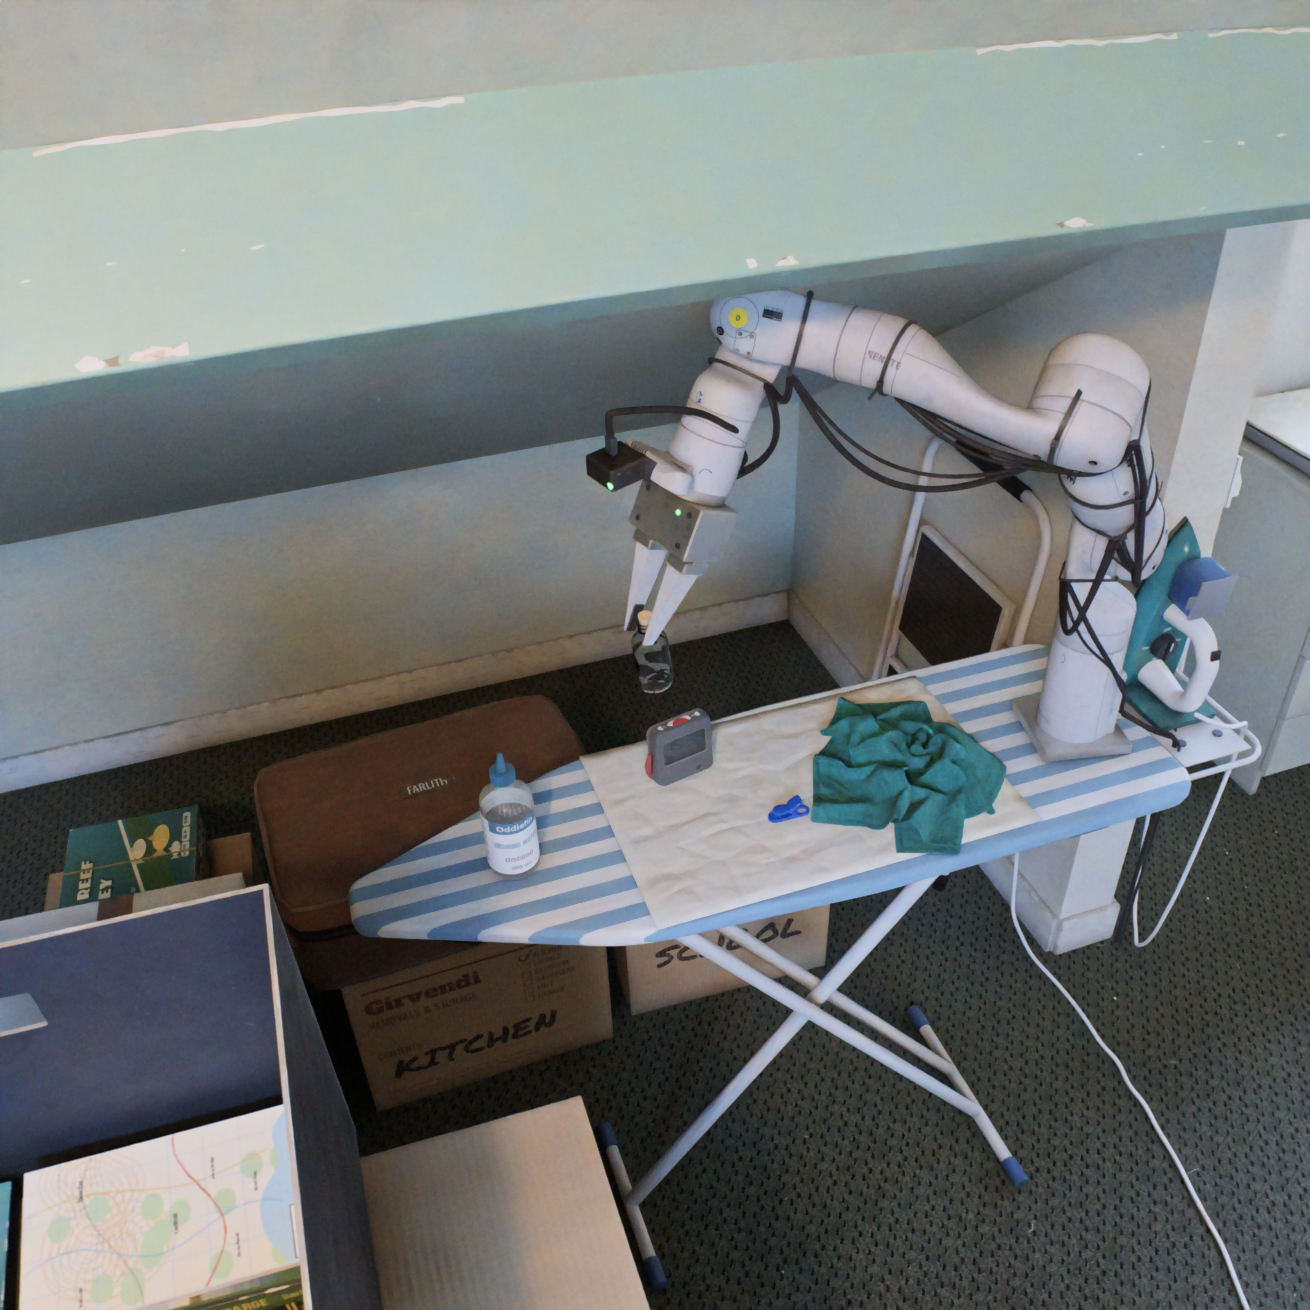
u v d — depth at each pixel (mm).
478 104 754
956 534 2383
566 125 768
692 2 686
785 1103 2120
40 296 695
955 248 843
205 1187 821
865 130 820
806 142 809
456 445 2488
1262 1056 2155
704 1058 2202
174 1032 801
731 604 3252
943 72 833
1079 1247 1885
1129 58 870
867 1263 1880
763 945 1756
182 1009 788
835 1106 2111
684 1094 2142
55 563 2601
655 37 724
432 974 1979
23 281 692
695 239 793
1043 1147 2030
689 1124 2093
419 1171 971
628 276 782
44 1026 759
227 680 2904
